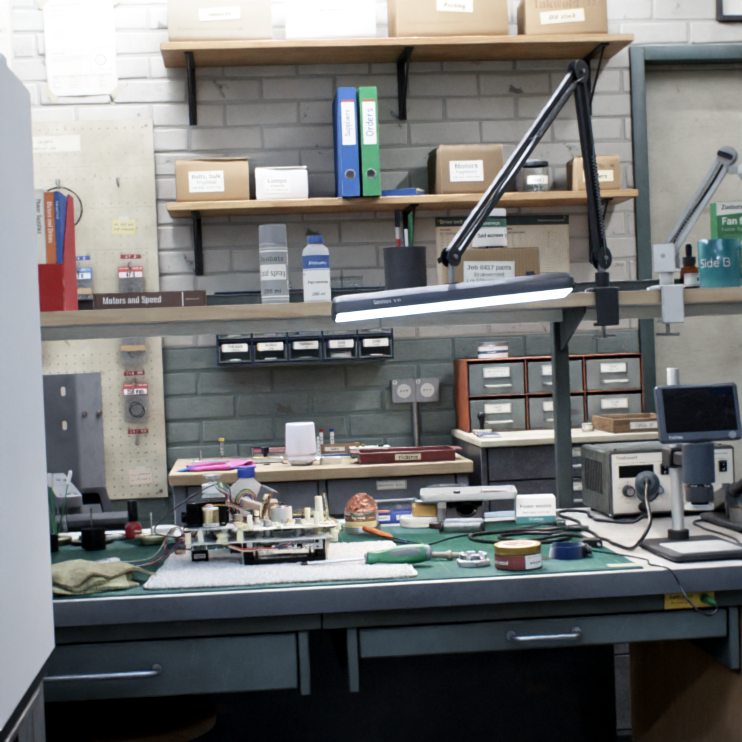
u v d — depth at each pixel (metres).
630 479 2.610
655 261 2.612
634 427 3.948
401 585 2.022
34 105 4.337
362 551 2.292
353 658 2.052
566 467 2.829
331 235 4.421
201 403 4.391
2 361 1.585
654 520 2.594
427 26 4.189
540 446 3.930
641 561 2.137
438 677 2.752
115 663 2.022
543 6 4.225
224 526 2.206
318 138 4.413
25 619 1.667
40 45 4.331
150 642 2.027
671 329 4.609
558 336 2.824
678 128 4.601
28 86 4.332
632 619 2.088
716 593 2.099
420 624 2.074
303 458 3.933
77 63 4.336
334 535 2.204
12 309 1.668
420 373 4.452
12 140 1.716
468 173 4.236
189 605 1.995
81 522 2.820
